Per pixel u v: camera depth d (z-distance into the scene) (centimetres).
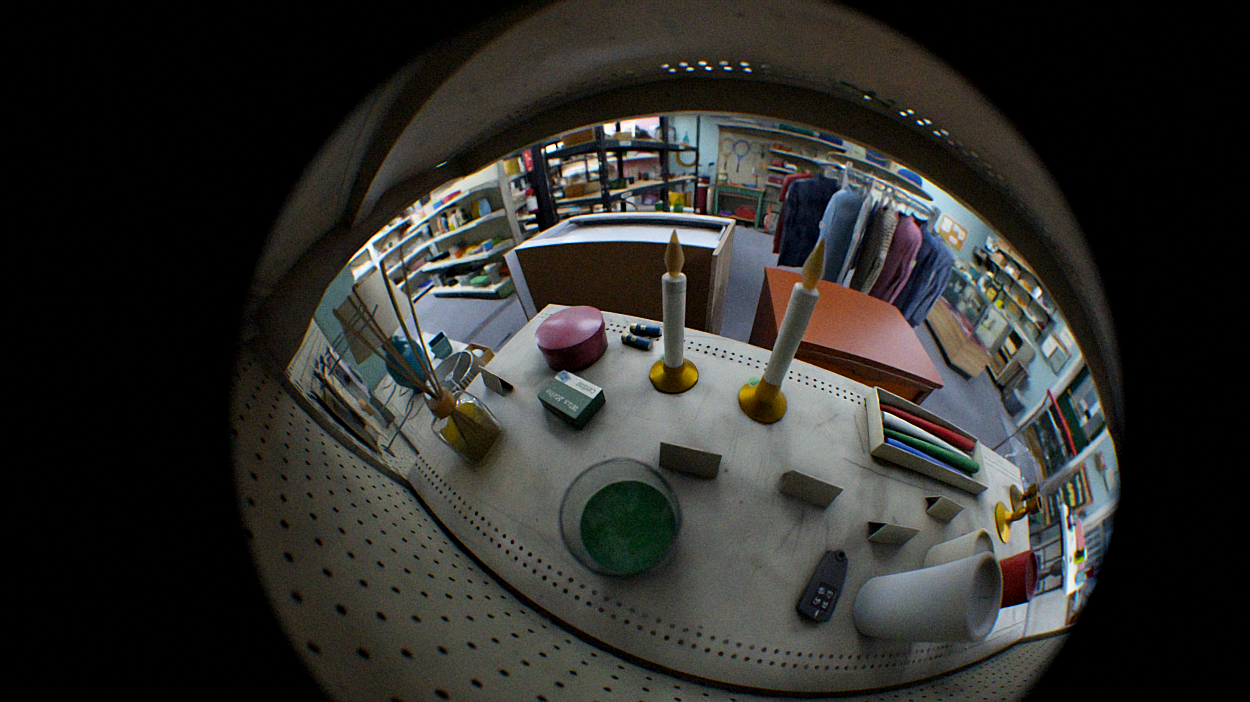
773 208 345.8
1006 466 23.4
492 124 8.2
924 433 26.3
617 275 86.9
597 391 28.9
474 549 20.1
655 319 100.5
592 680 10.8
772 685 13.8
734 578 20.3
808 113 7.3
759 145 248.9
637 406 30.8
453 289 230.7
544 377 33.7
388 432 41.3
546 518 23.0
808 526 22.7
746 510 23.9
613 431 28.9
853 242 93.3
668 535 17.6
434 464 25.3
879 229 86.6
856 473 25.7
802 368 35.0
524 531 22.0
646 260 79.2
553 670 10.0
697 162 190.5
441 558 15.1
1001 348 163.1
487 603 13.8
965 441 25.0
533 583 19.1
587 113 10.5
